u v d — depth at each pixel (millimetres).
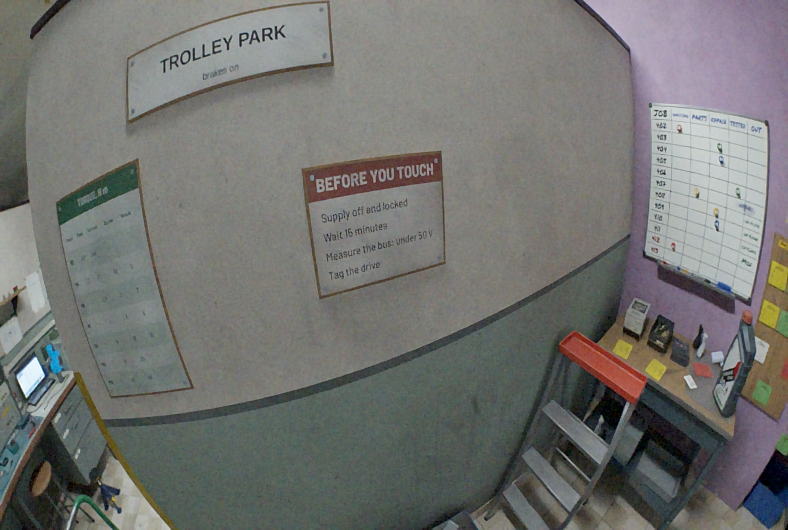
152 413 420
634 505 732
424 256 600
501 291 730
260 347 505
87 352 321
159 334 406
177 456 462
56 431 503
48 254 236
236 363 490
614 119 861
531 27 591
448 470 853
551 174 724
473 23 526
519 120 634
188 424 464
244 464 541
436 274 628
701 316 670
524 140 653
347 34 440
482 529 1041
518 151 652
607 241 993
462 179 601
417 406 703
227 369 484
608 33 762
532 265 766
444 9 494
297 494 624
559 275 847
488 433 892
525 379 903
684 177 724
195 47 333
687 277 735
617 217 1009
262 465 562
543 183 716
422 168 553
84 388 316
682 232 780
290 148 453
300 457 599
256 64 389
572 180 778
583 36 689
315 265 512
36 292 767
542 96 652
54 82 168
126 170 322
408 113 521
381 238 552
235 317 473
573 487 1054
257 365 509
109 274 335
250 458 545
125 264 351
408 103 516
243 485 552
